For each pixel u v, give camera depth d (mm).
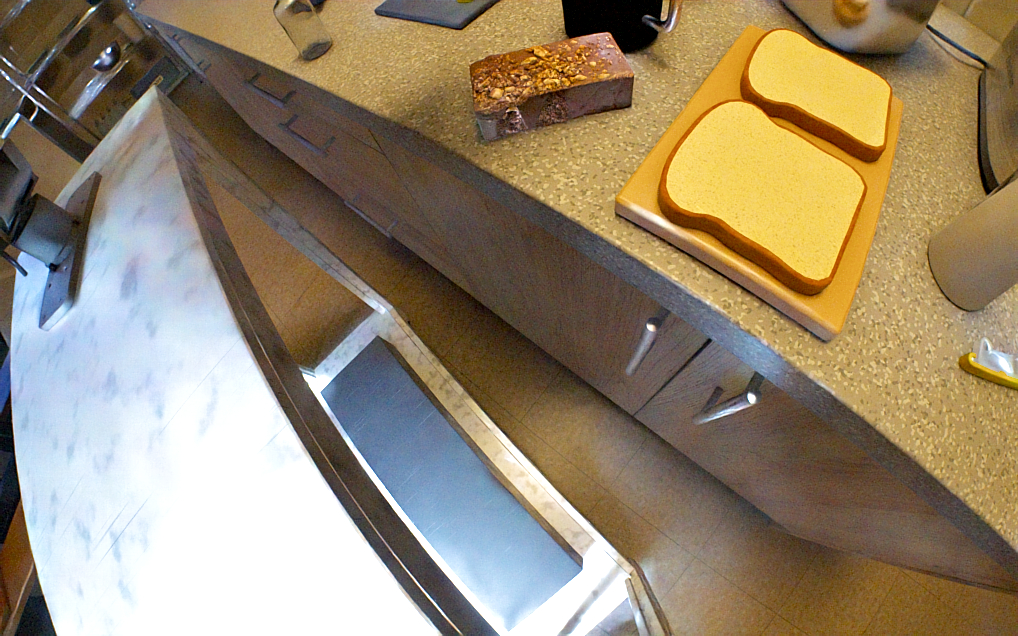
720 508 949
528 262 516
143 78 2042
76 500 192
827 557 842
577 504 1016
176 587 162
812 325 190
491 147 274
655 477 1007
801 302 189
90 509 188
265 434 186
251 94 865
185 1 652
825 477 382
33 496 201
